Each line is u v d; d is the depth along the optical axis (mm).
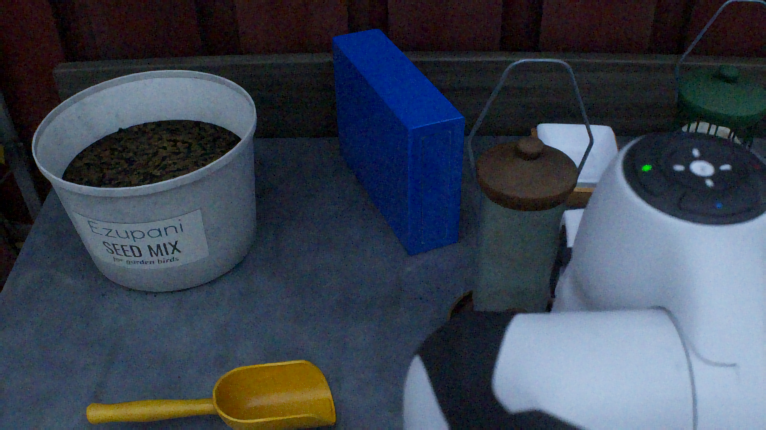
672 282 341
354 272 831
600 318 351
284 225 889
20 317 785
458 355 327
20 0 896
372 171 878
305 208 910
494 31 933
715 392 316
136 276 789
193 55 956
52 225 895
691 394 317
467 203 913
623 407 317
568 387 320
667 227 332
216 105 846
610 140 923
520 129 1004
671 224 330
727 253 326
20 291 814
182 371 734
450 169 784
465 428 264
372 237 872
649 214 335
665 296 353
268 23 927
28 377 726
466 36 938
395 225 859
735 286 326
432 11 915
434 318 782
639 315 353
